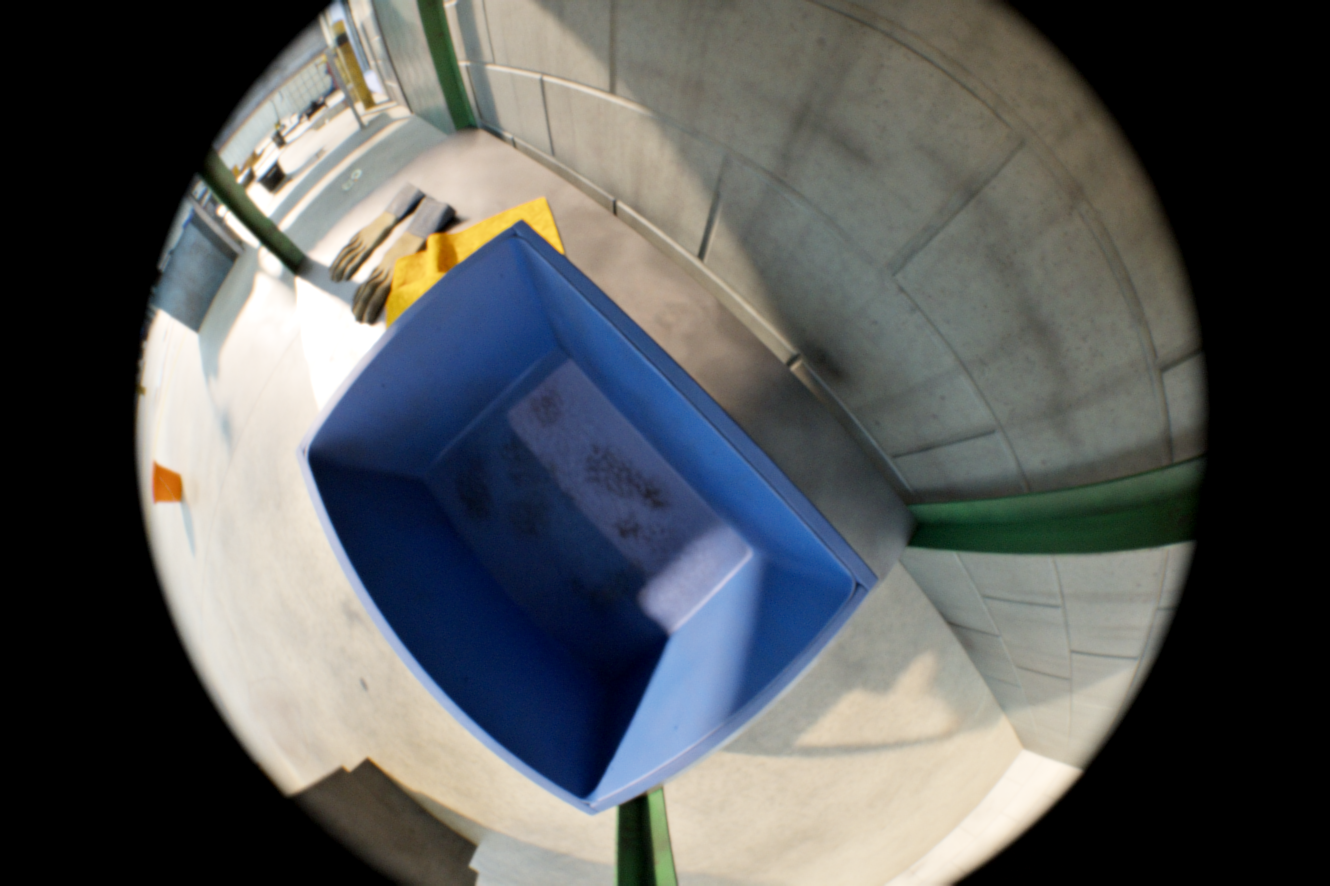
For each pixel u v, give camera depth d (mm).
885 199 196
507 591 335
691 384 209
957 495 342
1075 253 82
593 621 340
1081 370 120
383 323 396
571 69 274
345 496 192
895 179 175
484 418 379
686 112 257
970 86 68
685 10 138
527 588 340
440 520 326
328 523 156
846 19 83
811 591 226
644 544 367
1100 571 126
